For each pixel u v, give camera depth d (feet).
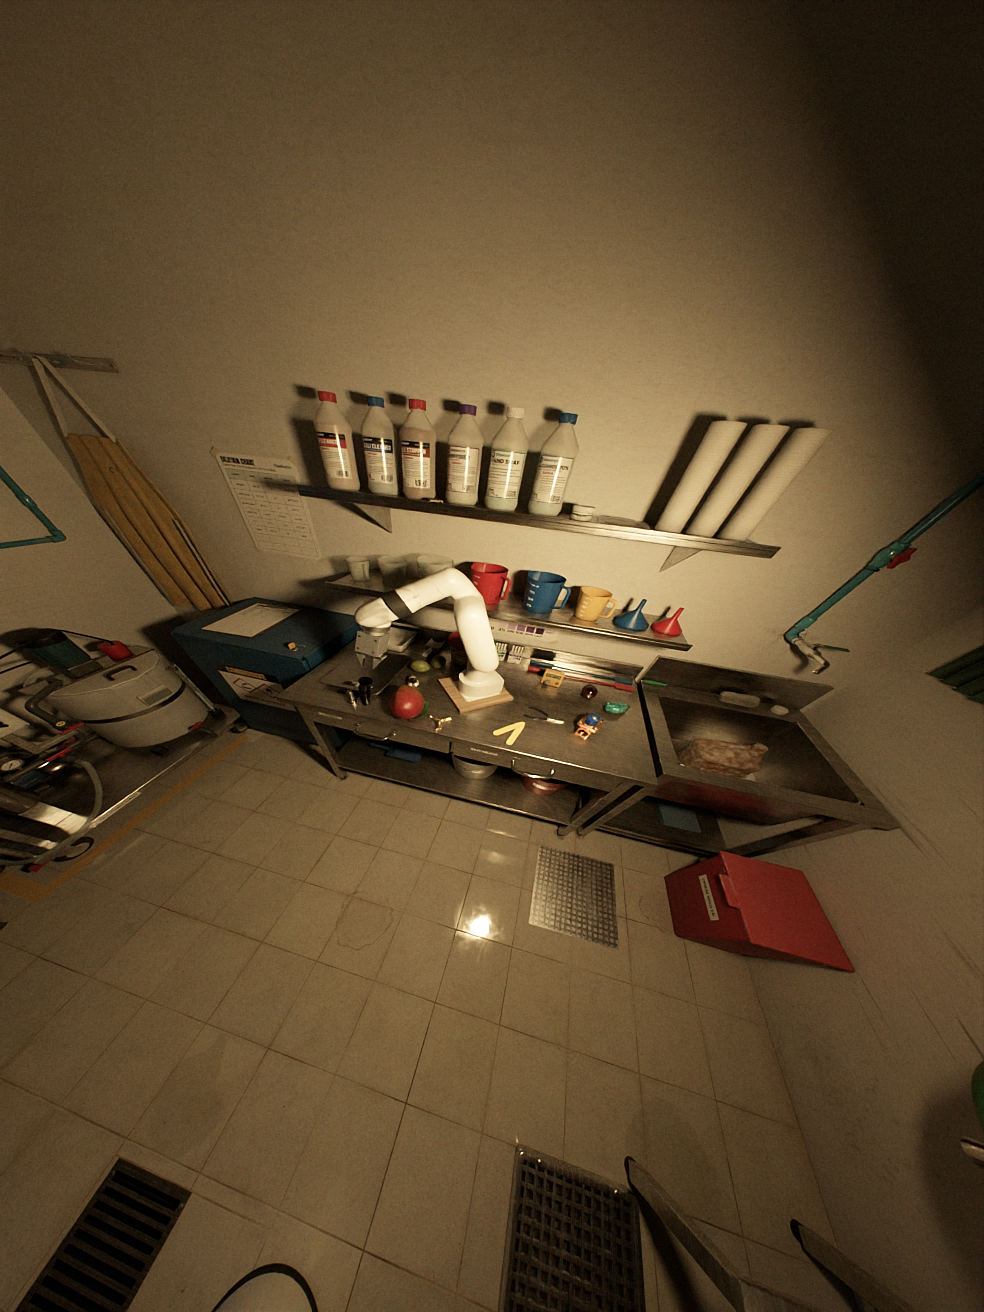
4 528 3.692
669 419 2.346
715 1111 2.791
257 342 2.585
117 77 1.835
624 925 3.878
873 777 3.081
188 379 2.904
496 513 2.439
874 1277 2.141
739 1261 2.261
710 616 3.400
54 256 2.489
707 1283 2.188
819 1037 2.831
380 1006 3.135
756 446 1.994
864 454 2.242
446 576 2.391
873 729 3.216
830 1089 2.652
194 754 4.942
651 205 1.736
